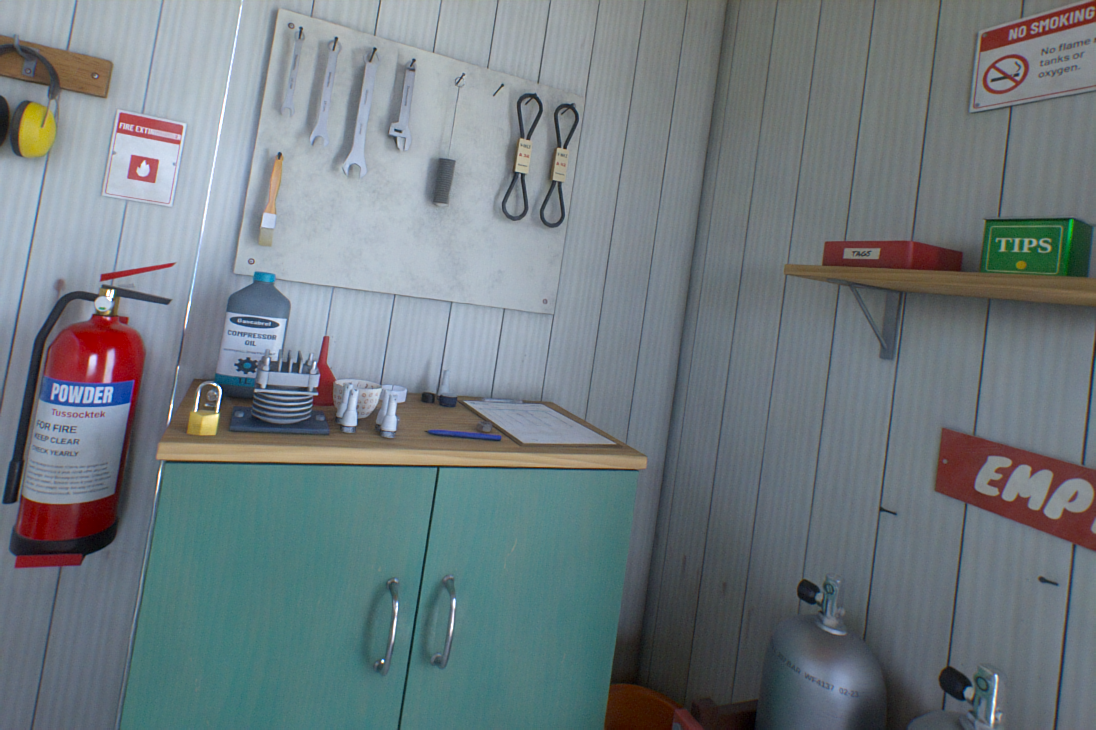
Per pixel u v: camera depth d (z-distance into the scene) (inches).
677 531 60.72
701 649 55.45
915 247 36.74
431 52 52.80
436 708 38.10
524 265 56.54
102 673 44.72
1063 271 30.64
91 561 44.34
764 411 53.04
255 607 33.91
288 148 48.39
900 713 39.10
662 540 62.62
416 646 37.54
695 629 56.51
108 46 44.23
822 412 47.77
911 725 32.45
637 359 62.71
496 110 55.22
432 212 53.05
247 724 33.85
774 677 38.32
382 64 51.17
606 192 60.78
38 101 42.68
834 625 38.39
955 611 37.09
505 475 39.68
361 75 50.51
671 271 64.01
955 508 38.01
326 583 35.38
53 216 43.11
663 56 63.19
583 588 42.09
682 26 64.07
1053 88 36.47
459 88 52.55
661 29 63.04
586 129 59.78
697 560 57.59
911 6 46.11
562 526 41.37
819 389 48.32
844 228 48.51
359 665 36.20
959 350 39.22
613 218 61.39
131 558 45.32
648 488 63.30
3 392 42.33
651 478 63.43
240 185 47.77
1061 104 36.10
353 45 50.22
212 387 44.68
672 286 64.09
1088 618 31.48
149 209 45.42
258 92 48.17
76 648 44.07
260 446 33.71
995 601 35.28
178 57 46.00
